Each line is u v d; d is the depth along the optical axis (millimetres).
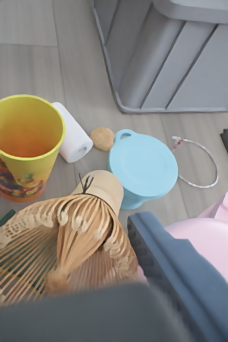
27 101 383
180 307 89
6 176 382
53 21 627
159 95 539
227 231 283
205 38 449
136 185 412
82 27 639
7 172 371
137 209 488
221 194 537
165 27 420
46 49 589
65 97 550
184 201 514
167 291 97
